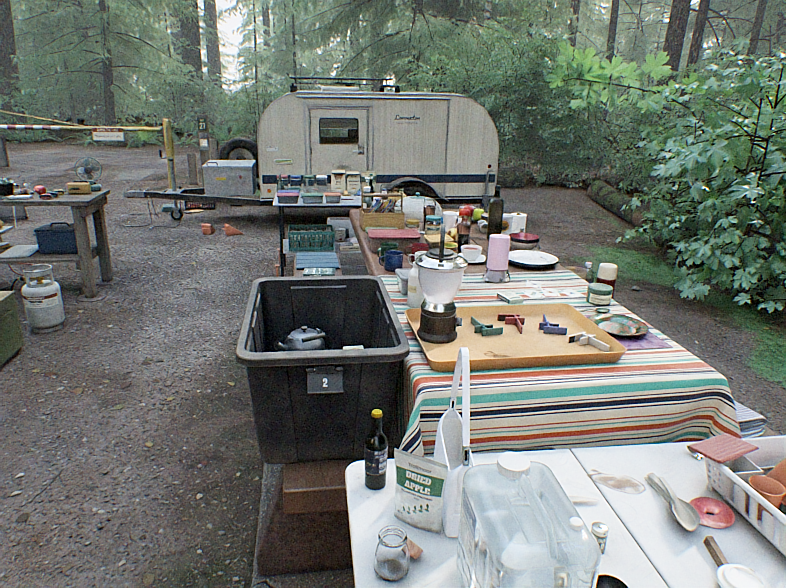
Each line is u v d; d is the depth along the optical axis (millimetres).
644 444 1734
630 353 1843
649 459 1533
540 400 1629
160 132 8880
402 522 1286
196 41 22430
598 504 1359
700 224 5904
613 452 1558
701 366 1764
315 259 3788
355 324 2283
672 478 1459
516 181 10617
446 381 1623
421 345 1763
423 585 1124
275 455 1739
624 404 1674
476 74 11437
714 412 1745
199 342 3980
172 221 7404
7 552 2175
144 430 2952
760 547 1243
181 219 7535
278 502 1891
